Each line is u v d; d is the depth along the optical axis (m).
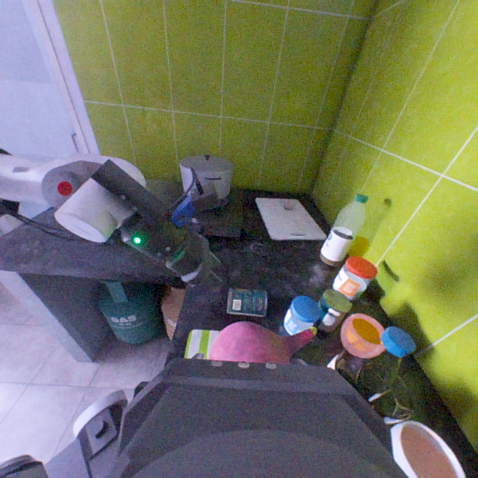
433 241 0.473
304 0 0.770
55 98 1.047
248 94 0.954
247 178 1.205
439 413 0.405
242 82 0.926
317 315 0.460
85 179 0.321
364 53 0.815
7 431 0.874
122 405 0.910
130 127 1.050
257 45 0.850
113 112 1.010
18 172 0.282
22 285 0.702
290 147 1.094
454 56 0.463
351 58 0.869
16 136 1.163
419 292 0.496
